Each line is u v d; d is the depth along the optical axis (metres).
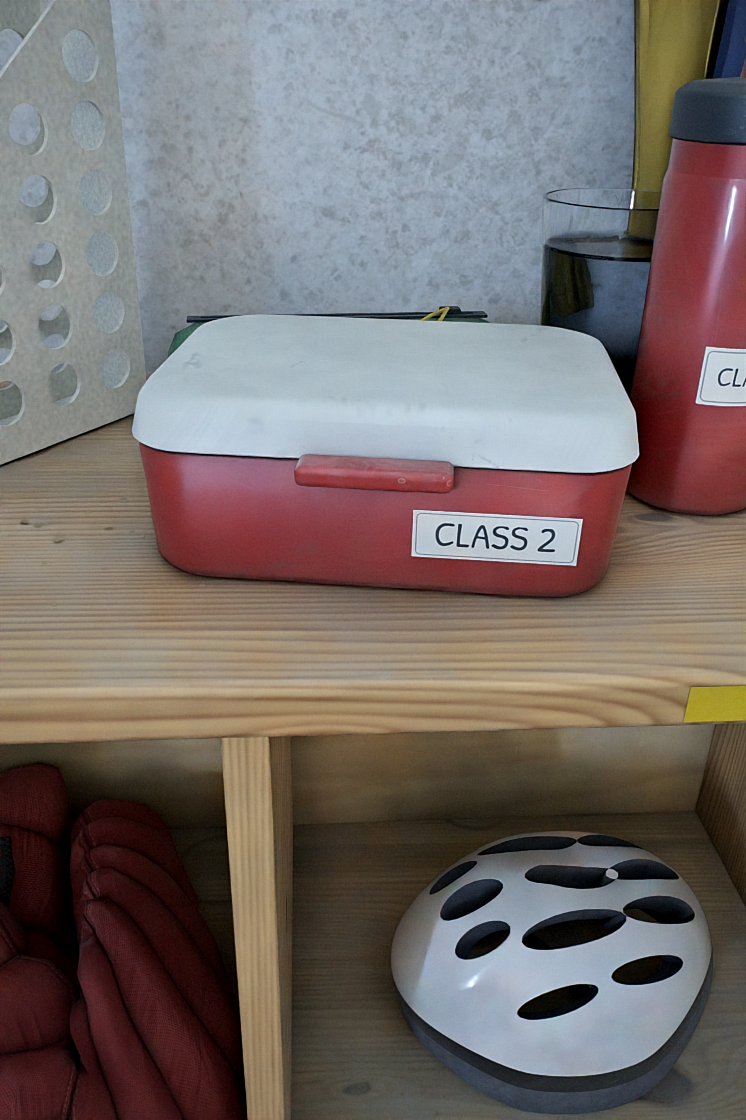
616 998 0.569
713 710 0.331
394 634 0.344
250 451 0.342
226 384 0.353
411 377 0.364
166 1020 0.528
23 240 0.450
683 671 0.327
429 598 0.367
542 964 0.568
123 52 0.556
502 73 0.574
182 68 0.562
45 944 0.624
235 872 0.376
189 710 0.317
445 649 0.336
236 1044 0.565
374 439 0.337
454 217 0.612
